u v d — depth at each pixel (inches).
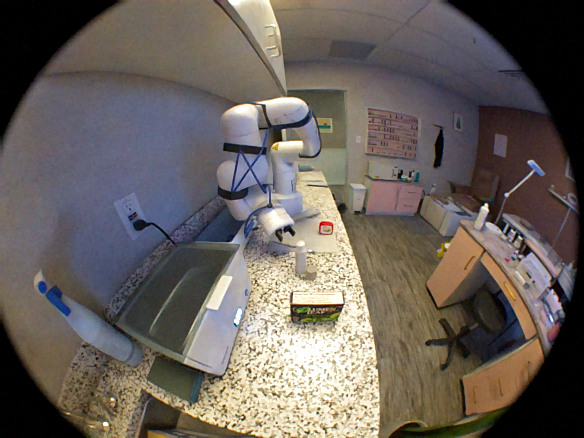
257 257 17.82
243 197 15.05
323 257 16.99
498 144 34.87
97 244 8.29
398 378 22.28
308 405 5.44
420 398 14.45
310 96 108.70
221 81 17.10
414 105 59.63
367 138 78.26
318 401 5.61
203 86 17.30
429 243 65.46
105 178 8.61
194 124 19.72
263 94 27.90
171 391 4.94
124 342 6.30
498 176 40.05
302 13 16.47
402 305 41.58
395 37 18.91
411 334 32.15
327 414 4.71
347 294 12.62
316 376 7.17
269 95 29.14
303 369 7.71
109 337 5.22
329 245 18.50
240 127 10.94
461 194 70.78
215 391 6.18
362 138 81.04
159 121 13.18
